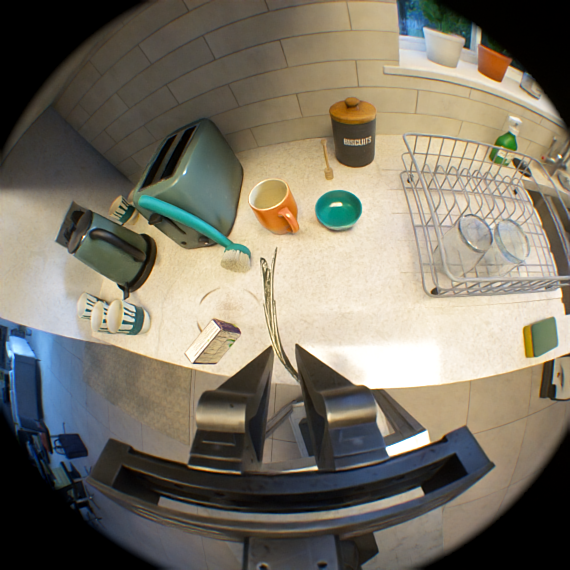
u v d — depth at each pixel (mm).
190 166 322
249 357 376
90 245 348
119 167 582
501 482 506
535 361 218
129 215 574
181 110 419
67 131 326
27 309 287
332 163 477
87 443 1363
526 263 280
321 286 386
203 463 51
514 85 198
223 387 89
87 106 298
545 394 586
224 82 357
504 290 265
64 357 1895
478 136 371
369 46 247
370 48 251
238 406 69
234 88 376
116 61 211
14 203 217
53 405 1740
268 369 119
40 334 2444
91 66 185
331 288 380
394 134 468
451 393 920
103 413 1435
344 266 387
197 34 219
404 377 300
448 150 413
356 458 54
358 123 336
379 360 321
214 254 471
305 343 361
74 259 463
